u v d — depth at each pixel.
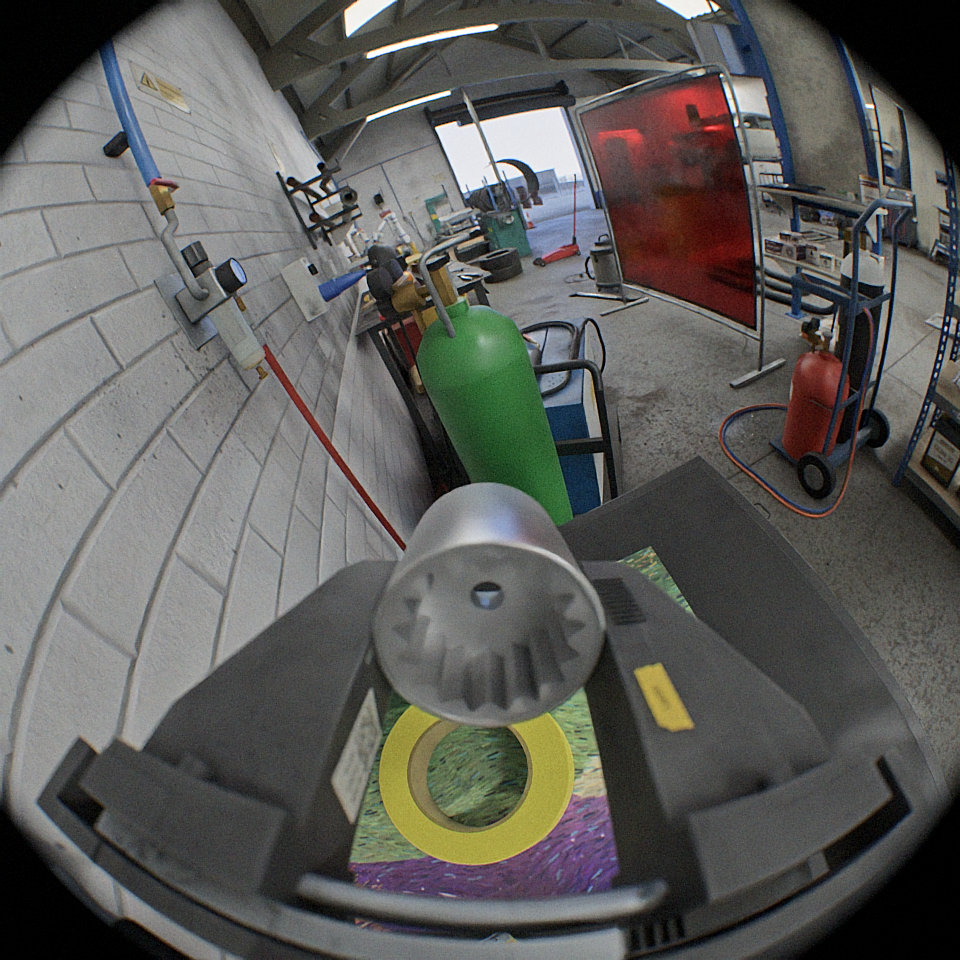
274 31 1.453
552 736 0.188
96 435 0.208
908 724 0.093
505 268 4.639
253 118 1.033
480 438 0.672
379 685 0.075
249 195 0.774
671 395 1.912
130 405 0.259
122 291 0.261
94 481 0.196
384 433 1.430
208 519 0.332
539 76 5.902
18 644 0.086
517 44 5.093
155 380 0.304
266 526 0.437
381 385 1.850
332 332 1.243
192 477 0.328
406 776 0.193
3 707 0.055
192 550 0.291
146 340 0.298
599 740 0.067
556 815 0.152
